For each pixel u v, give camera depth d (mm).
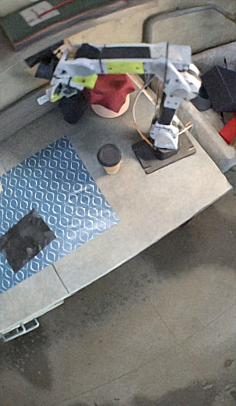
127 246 849
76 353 1438
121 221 875
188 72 549
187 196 893
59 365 1410
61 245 856
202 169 921
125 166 934
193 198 890
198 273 1571
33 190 918
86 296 1551
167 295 1539
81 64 534
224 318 1472
